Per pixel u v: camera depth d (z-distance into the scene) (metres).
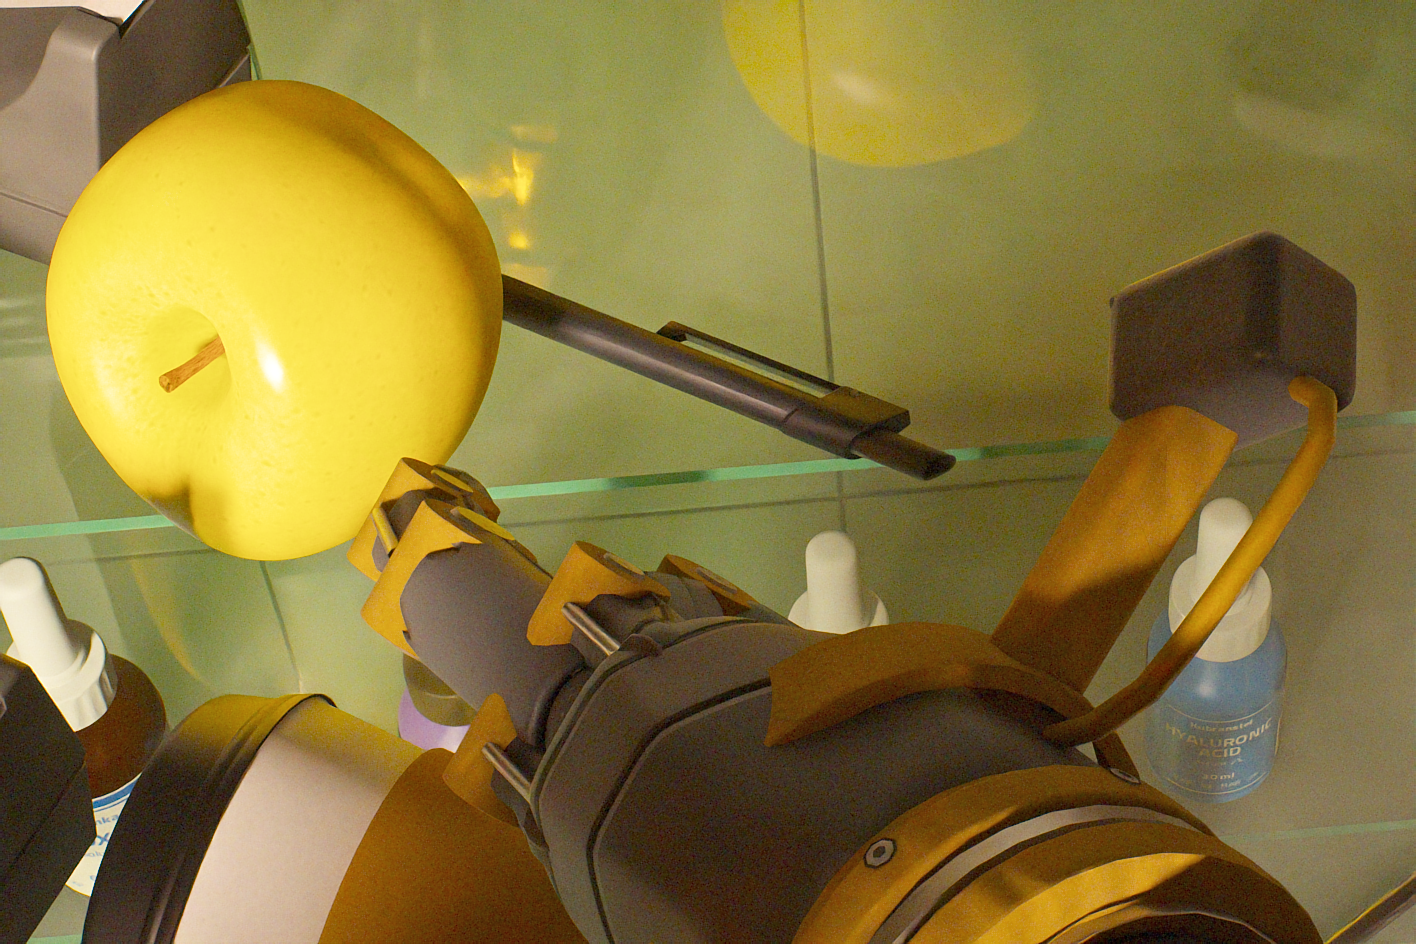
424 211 0.561
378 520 0.445
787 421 0.601
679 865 0.362
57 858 0.544
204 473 0.555
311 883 0.483
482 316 0.567
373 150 0.562
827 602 0.763
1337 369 0.381
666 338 0.613
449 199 0.569
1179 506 0.388
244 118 0.558
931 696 0.376
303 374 0.542
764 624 0.390
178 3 0.604
